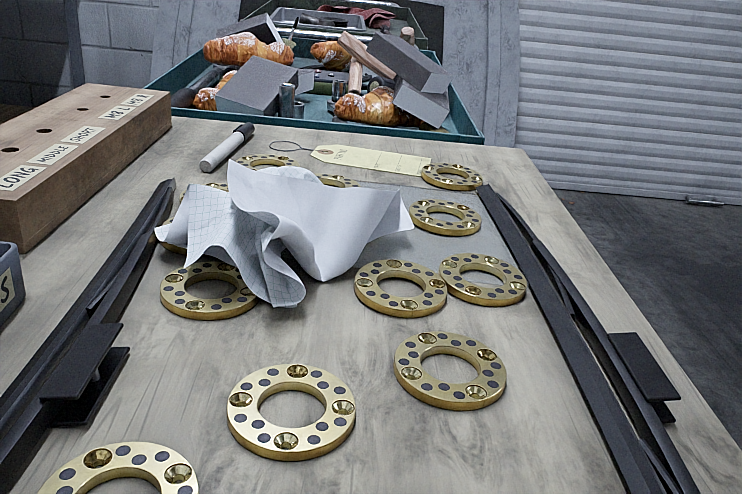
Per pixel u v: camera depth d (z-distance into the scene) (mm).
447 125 934
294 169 457
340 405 294
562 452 286
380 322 368
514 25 2726
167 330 341
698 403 328
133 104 591
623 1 2771
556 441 292
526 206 558
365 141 685
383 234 449
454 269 420
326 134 695
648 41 2847
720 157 3082
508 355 350
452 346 343
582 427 303
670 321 2083
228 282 392
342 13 1739
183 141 626
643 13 2790
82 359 285
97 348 292
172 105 778
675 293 2266
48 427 270
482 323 378
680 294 2262
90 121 533
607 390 316
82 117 541
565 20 2803
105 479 246
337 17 1739
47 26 2867
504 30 2735
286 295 364
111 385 297
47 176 419
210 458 263
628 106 2974
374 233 451
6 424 259
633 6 2779
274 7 1938
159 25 2693
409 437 285
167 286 369
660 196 3158
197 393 298
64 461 254
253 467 261
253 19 1084
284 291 365
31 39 2893
